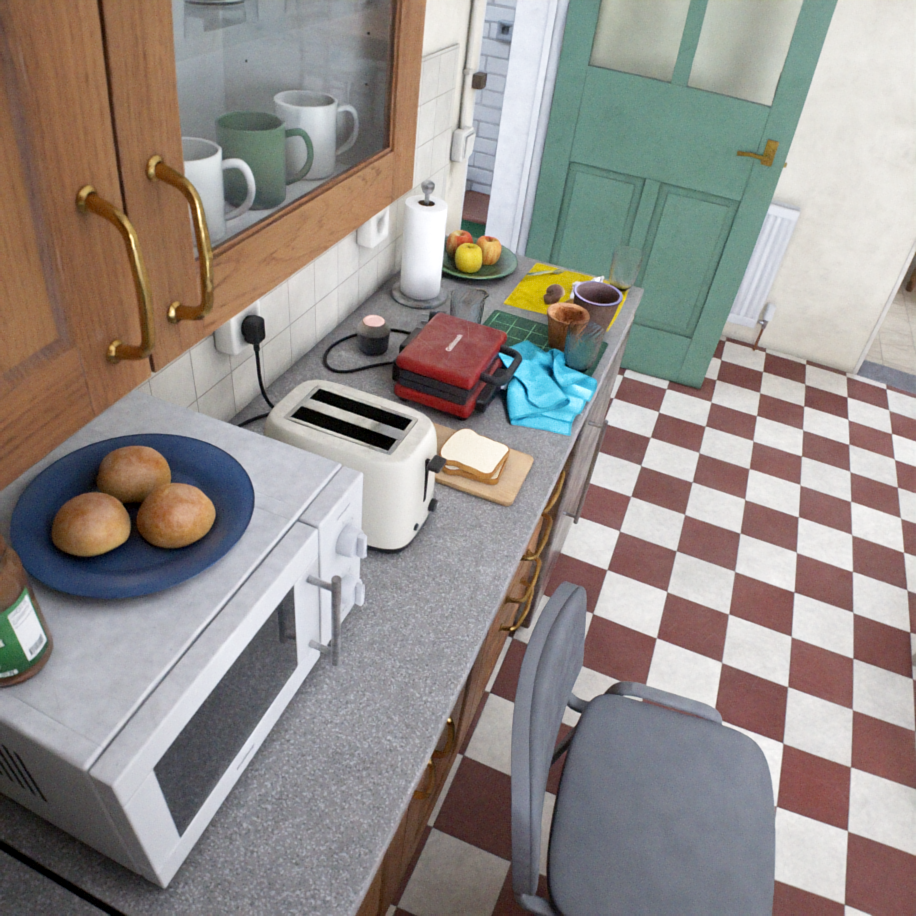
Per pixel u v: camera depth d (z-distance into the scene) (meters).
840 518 2.800
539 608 2.307
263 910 0.784
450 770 1.879
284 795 0.888
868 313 3.457
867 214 3.210
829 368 3.666
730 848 1.336
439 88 1.831
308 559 0.865
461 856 1.719
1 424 0.507
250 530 0.847
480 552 1.226
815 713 2.121
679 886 1.259
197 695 0.710
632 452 2.968
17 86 0.428
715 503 2.785
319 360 1.605
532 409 1.531
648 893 1.243
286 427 1.120
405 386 1.494
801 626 2.370
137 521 0.803
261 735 0.909
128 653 0.709
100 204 0.507
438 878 1.674
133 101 0.522
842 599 2.479
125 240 0.515
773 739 2.043
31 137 0.451
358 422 1.148
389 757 0.941
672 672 2.181
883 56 2.830
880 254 3.285
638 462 2.923
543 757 1.121
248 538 0.838
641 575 2.463
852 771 1.982
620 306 1.952
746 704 2.123
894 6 2.723
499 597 1.159
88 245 0.531
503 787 1.860
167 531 0.784
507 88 2.943
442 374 1.433
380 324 1.612
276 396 1.490
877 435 3.261
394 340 1.703
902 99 2.891
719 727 1.503
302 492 0.903
